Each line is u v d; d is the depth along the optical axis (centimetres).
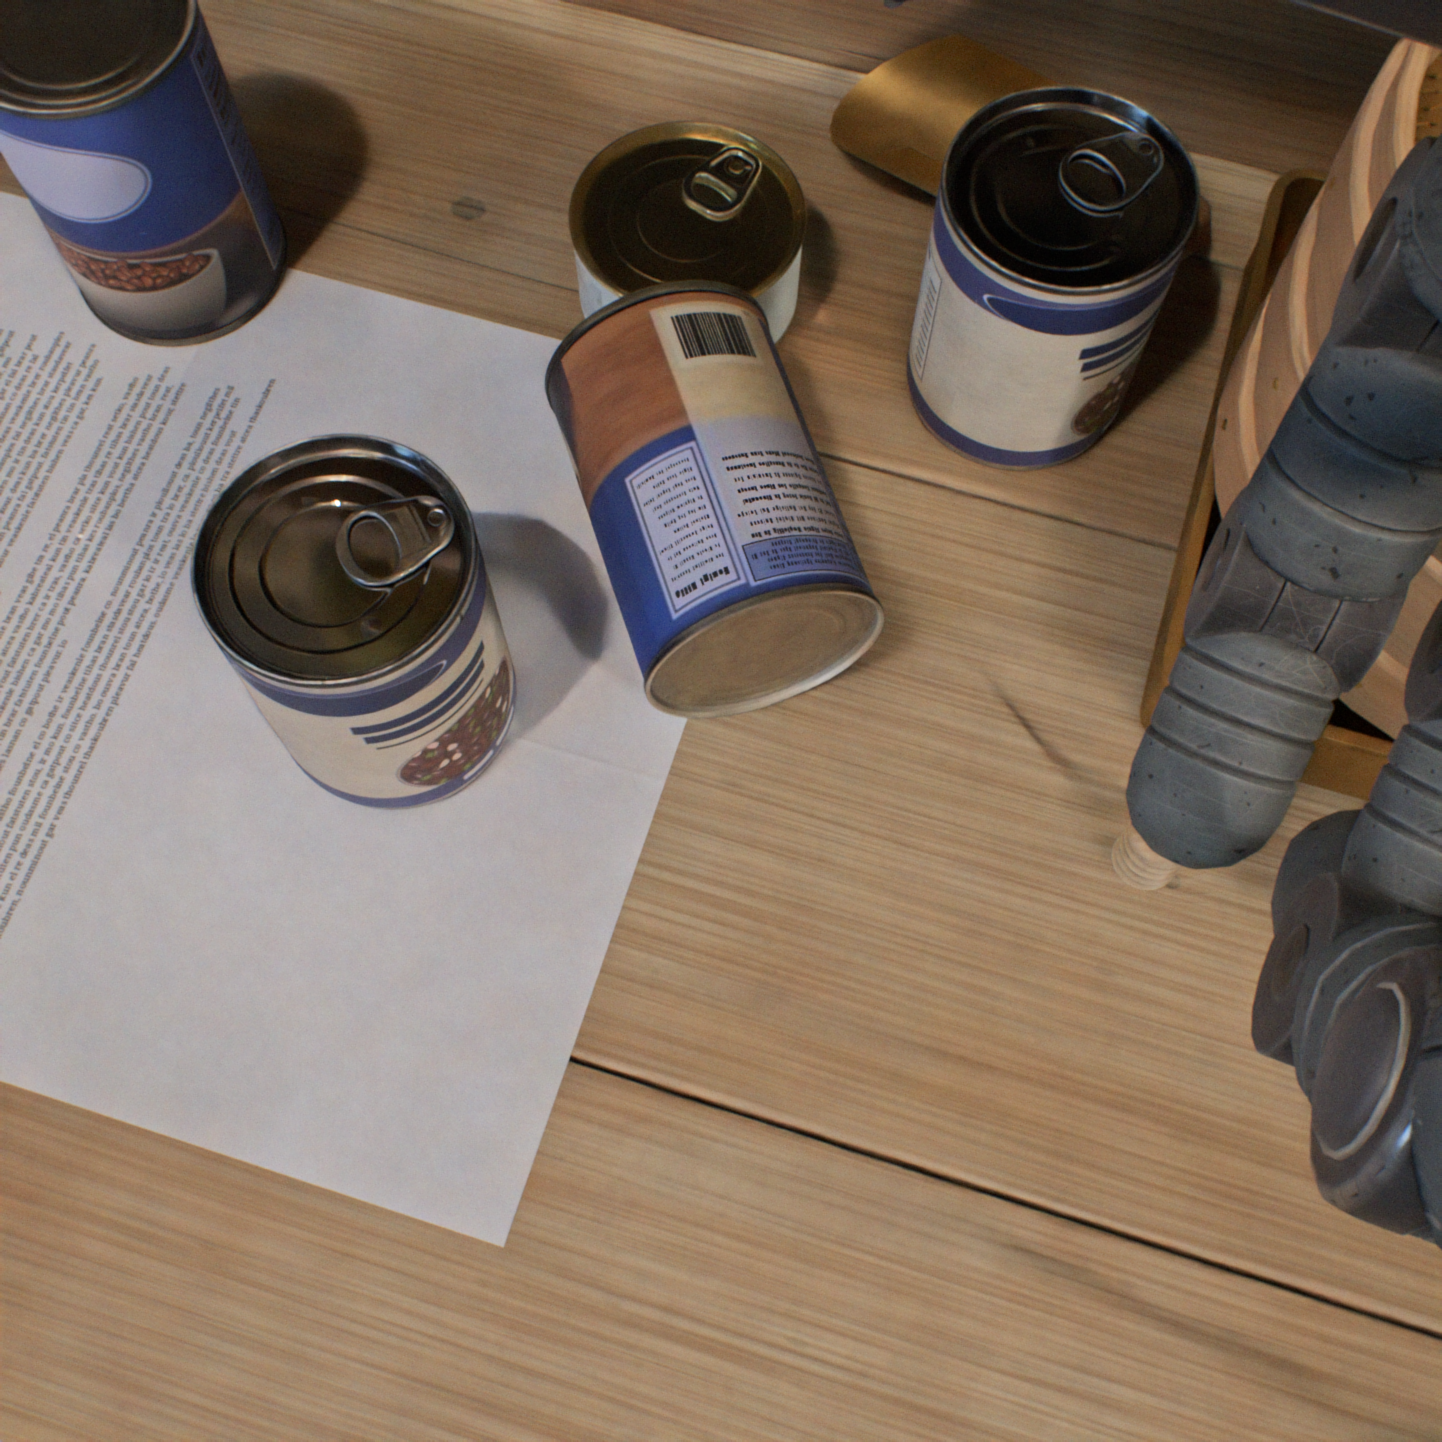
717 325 48.8
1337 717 51.8
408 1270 45.6
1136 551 54.1
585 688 52.2
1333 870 26.6
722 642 47.1
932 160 55.2
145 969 48.8
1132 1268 45.6
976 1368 44.7
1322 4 10.3
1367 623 24.0
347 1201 46.3
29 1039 48.0
